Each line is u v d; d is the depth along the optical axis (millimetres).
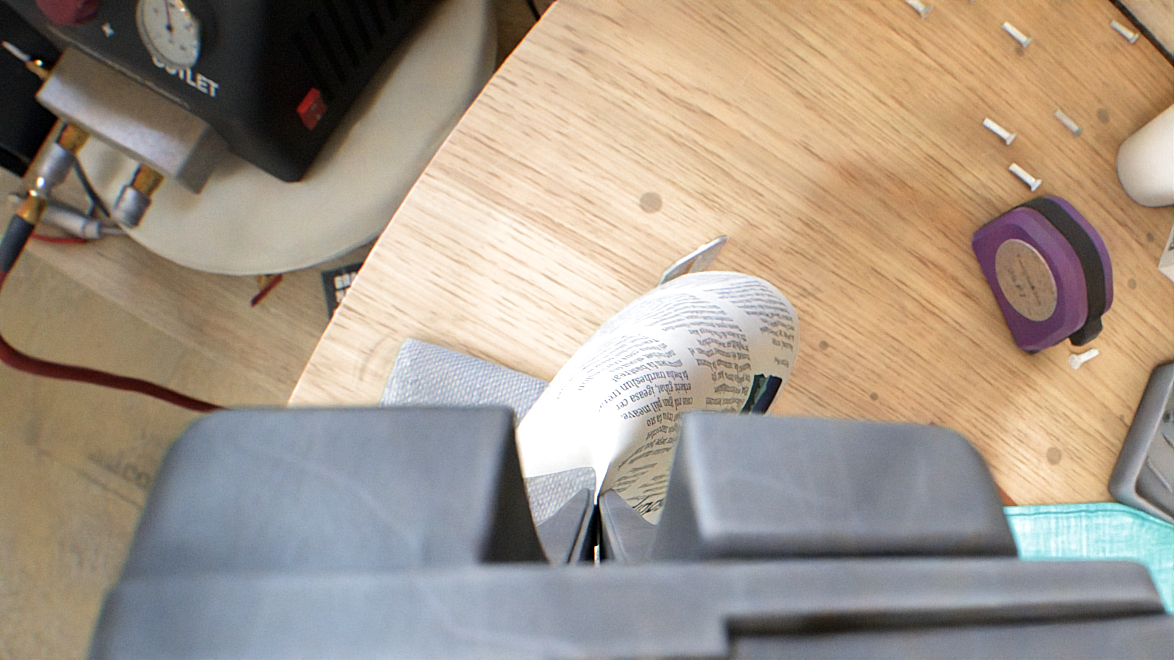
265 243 437
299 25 297
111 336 702
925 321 408
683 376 168
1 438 623
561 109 297
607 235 320
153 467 769
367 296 270
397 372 263
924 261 402
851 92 364
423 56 455
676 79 320
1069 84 429
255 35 269
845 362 389
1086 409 469
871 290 390
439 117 485
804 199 364
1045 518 463
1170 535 506
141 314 487
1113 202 458
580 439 147
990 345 430
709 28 322
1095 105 440
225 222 409
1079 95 433
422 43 451
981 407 433
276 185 419
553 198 304
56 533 693
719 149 338
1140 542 505
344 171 449
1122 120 452
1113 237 461
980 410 433
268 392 849
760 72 339
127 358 722
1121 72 446
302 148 384
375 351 277
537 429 148
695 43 320
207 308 524
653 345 165
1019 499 454
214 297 525
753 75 338
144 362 738
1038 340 415
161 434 769
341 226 471
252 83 293
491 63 521
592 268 319
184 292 507
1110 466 485
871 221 383
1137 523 497
